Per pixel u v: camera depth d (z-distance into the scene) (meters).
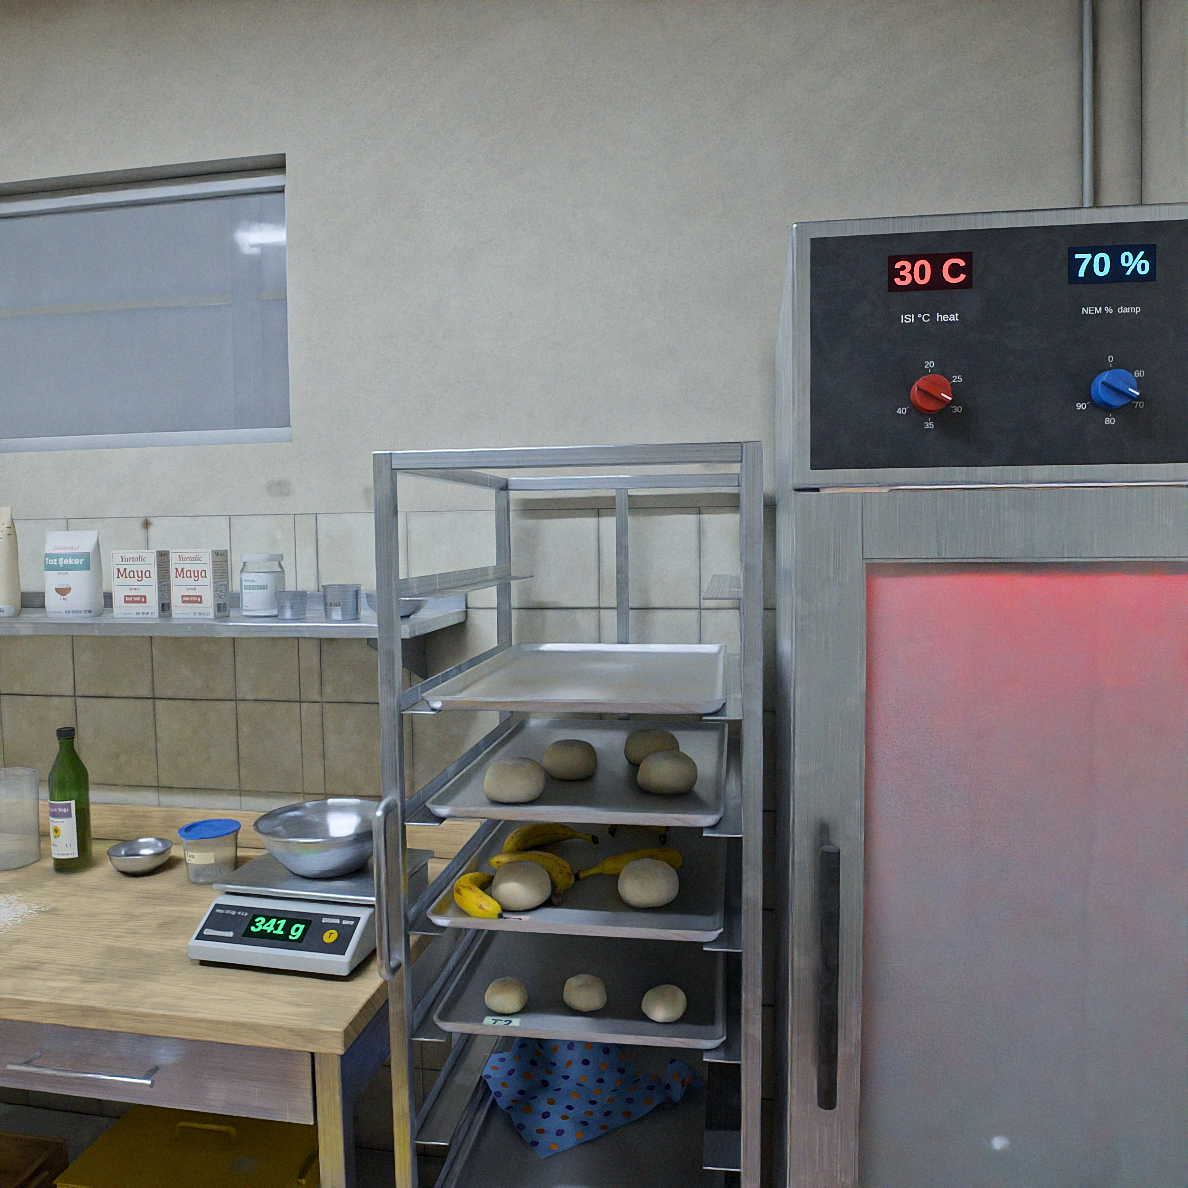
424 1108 1.331
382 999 1.421
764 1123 1.904
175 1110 1.763
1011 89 1.700
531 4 1.837
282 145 1.943
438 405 1.923
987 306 1.027
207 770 2.065
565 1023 1.305
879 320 1.047
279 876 1.581
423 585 1.341
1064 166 1.693
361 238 1.927
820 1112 1.114
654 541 1.865
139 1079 1.330
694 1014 1.324
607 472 1.873
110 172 2.023
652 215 1.825
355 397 1.952
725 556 1.843
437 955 1.759
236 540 2.017
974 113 1.713
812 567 1.075
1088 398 1.015
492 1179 1.418
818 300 1.057
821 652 1.079
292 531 1.994
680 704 1.197
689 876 1.451
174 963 1.480
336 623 1.644
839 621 1.074
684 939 1.222
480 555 1.927
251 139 1.954
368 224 1.923
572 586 1.899
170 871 1.894
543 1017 1.322
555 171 1.851
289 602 1.725
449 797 1.351
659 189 1.819
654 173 1.819
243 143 1.958
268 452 1.993
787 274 1.178
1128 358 1.006
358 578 1.975
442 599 1.938
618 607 1.825
